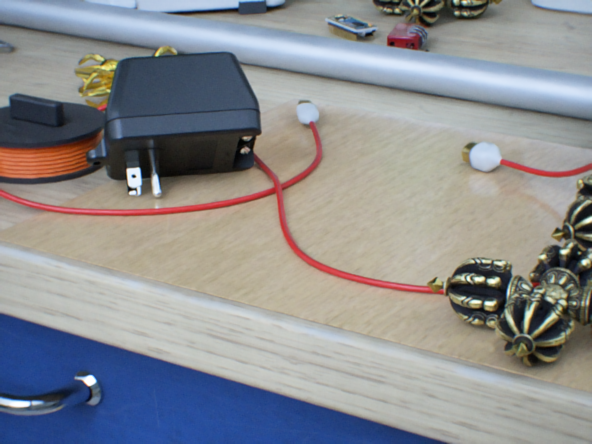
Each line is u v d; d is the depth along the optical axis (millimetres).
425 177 884
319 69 1066
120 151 852
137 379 859
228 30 1104
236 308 730
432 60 1021
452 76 1010
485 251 783
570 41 1148
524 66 997
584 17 1211
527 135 951
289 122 982
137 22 1142
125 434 878
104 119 850
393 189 868
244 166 894
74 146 894
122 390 868
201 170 890
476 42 1150
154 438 866
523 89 984
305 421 801
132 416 870
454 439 680
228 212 840
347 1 1274
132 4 1225
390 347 688
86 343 872
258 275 761
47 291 793
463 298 689
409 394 686
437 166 901
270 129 970
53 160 891
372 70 1041
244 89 858
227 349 737
